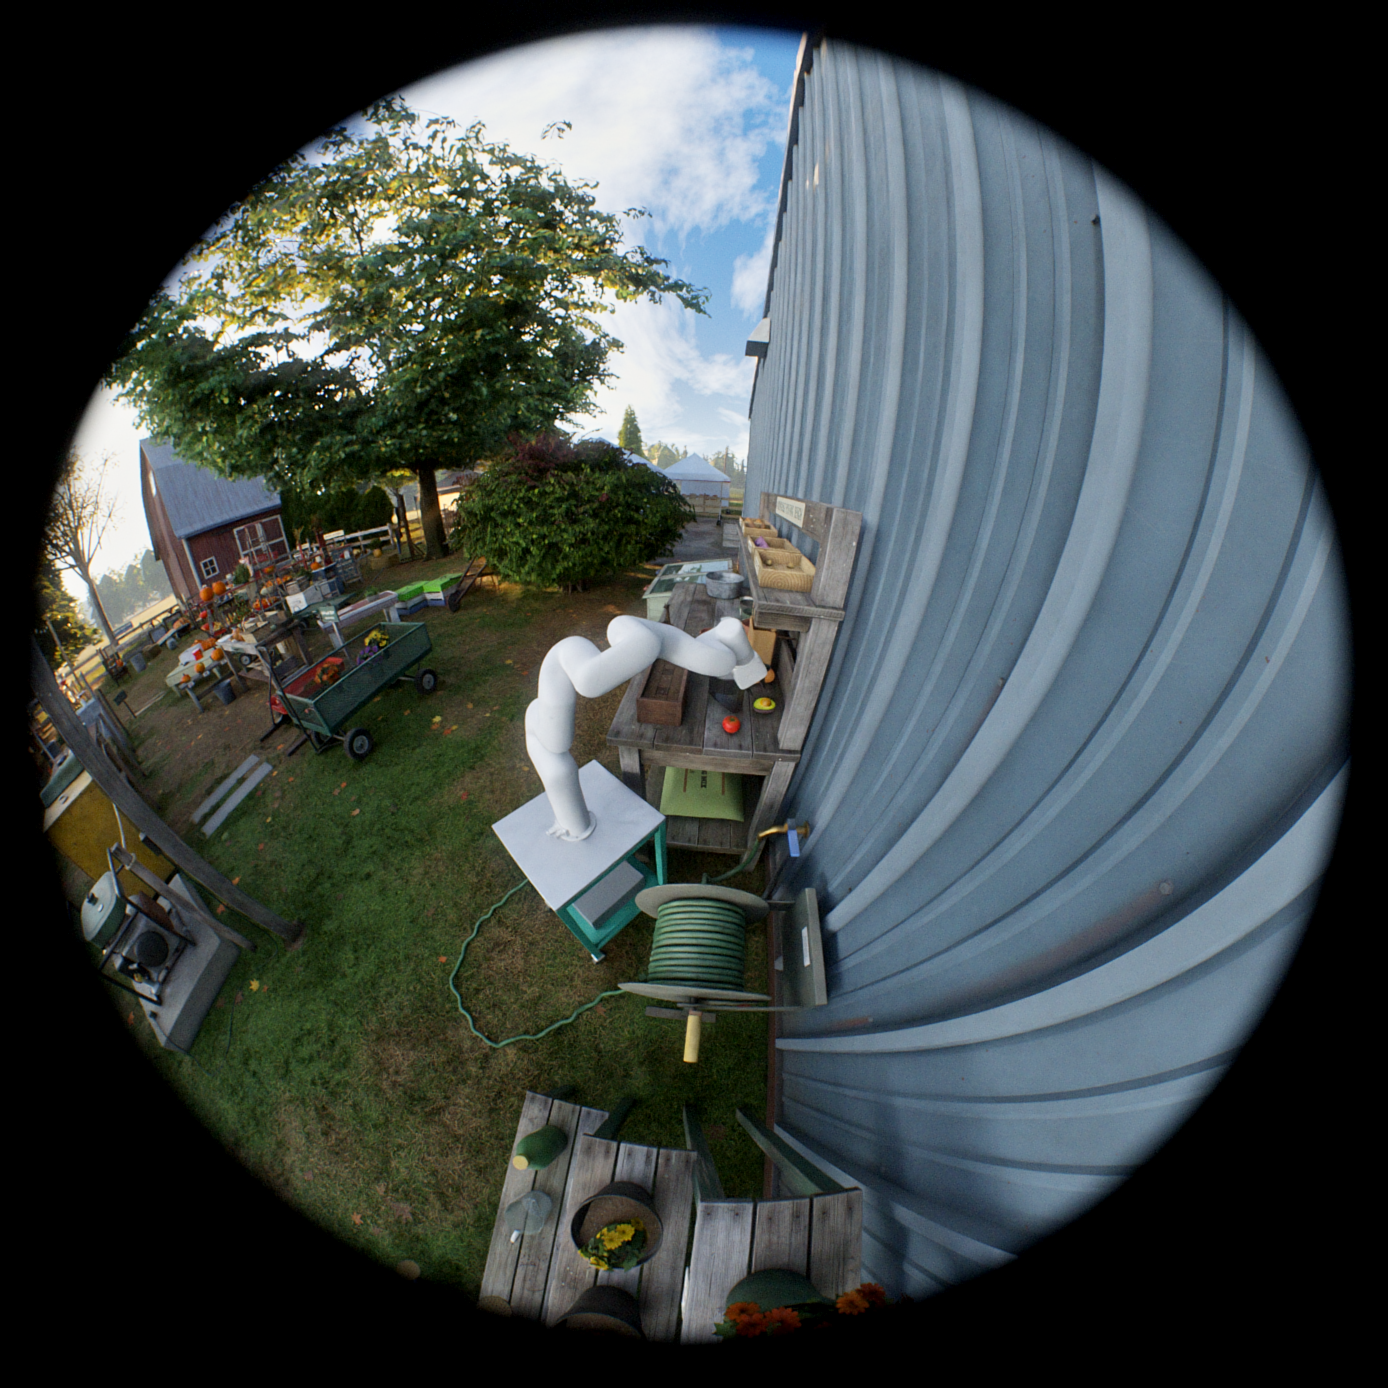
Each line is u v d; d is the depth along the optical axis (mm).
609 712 2562
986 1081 152
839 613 751
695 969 616
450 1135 399
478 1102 539
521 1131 369
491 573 4852
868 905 579
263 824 1180
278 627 2065
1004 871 278
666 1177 243
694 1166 255
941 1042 232
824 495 1146
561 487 3259
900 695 609
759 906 800
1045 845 230
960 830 379
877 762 674
